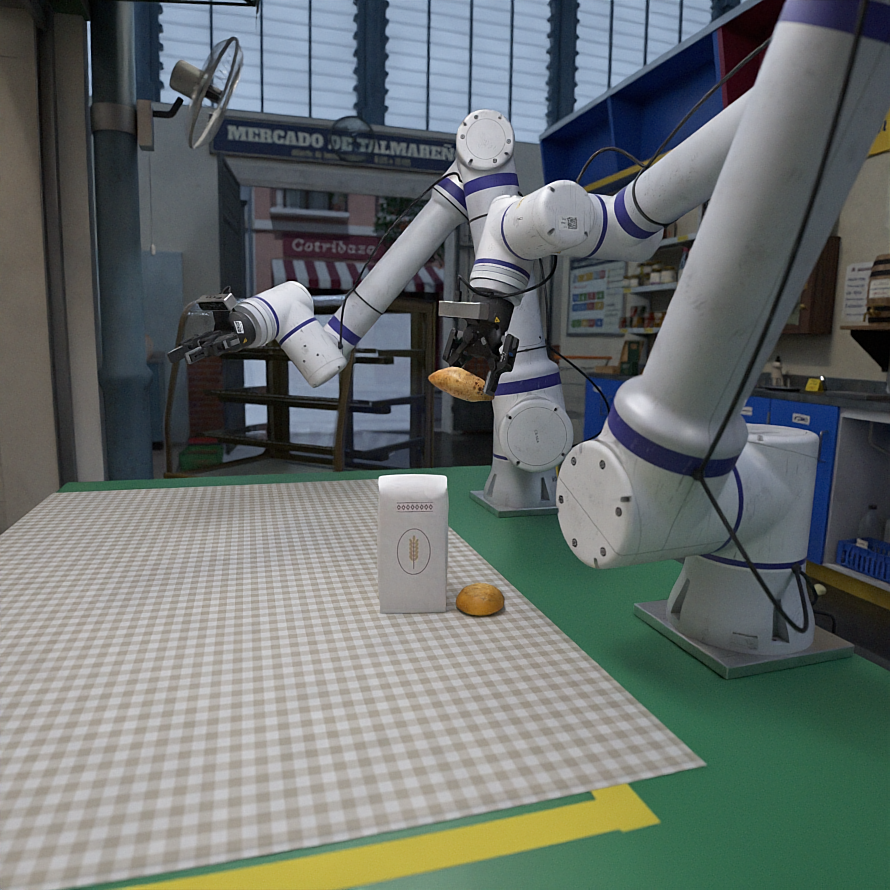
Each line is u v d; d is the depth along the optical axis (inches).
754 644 32.98
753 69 152.03
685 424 27.50
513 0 300.43
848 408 114.16
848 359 133.29
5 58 93.04
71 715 27.60
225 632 36.11
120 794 22.83
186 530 55.14
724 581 34.00
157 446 253.86
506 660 33.58
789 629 33.06
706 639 34.18
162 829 21.23
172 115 102.59
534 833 21.55
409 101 296.64
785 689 30.92
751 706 29.44
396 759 25.35
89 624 36.57
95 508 61.51
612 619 38.90
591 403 198.18
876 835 21.30
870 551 111.79
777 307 22.59
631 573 46.82
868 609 109.70
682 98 179.55
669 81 182.14
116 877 19.16
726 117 31.27
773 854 20.58
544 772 24.69
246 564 47.16
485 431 320.68
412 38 291.36
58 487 104.49
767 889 19.18
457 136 51.19
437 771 24.67
